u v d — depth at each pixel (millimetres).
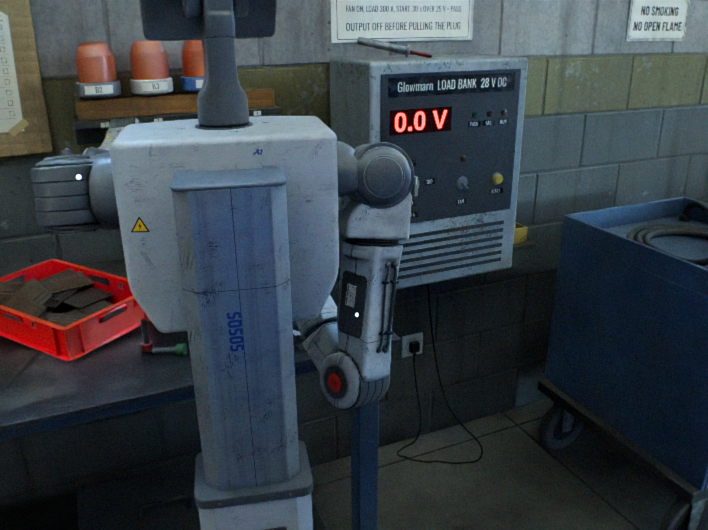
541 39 2096
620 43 2234
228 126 863
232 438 837
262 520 877
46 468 1894
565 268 2125
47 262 1548
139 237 824
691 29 2348
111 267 1719
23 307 1344
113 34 1584
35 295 1383
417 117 1686
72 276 1484
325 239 875
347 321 1004
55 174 849
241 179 738
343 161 919
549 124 2226
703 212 2223
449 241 1868
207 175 760
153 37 878
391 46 1742
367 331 978
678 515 1815
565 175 2331
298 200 848
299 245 871
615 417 2011
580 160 2341
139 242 827
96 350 1282
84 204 868
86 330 1257
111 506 1615
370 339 984
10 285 1422
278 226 753
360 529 1511
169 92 1685
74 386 1154
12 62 1495
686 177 2607
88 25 1555
